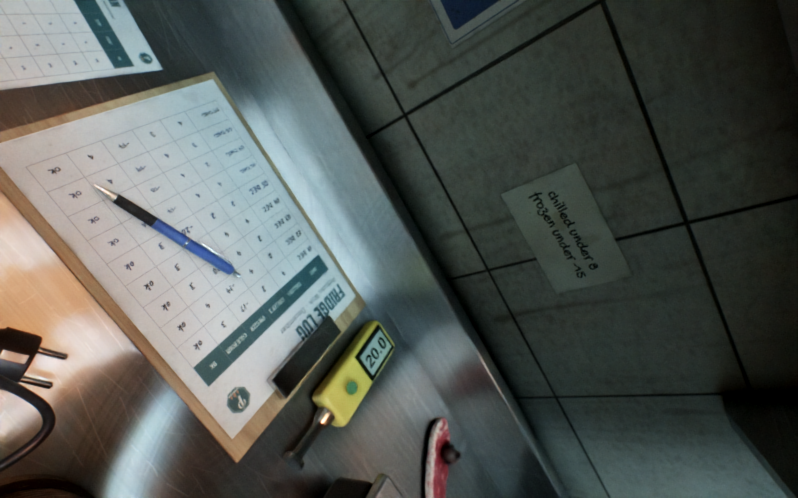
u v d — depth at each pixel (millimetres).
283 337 440
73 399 306
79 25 373
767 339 389
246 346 407
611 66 341
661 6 309
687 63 318
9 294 295
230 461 375
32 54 341
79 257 326
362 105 468
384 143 479
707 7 297
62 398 302
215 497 359
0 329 268
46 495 238
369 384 486
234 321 405
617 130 362
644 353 455
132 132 379
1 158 306
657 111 342
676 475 518
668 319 424
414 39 405
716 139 332
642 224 390
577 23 338
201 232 403
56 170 329
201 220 406
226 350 392
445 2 375
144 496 323
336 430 465
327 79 447
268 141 496
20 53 335
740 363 411
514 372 560
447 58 399
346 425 477
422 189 486
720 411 447
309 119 472
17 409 283
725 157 335
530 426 598
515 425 563
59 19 362
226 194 432
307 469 428
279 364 428
